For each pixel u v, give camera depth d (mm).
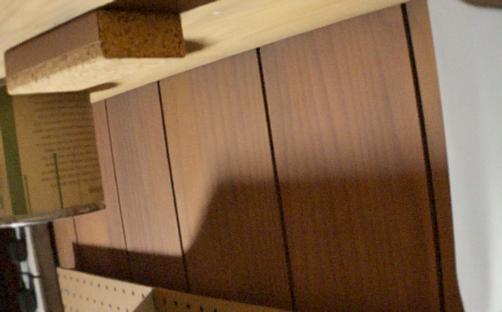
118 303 822
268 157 592
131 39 352
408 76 458
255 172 610
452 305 449
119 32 346
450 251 446
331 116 524
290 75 556
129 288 790
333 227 537
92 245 929
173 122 711
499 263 82
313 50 531
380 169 490
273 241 601
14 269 1277
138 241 810
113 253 875
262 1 390
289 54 554
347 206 522
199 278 709
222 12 406
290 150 568
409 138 465
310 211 557
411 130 462
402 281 485
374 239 503
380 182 492
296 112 556
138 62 368
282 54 561
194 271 716
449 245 446
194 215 701
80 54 351
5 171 521
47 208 522
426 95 448
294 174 568
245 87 606
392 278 492
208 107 656
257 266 625
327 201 540
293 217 575
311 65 535
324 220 545
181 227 725
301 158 558
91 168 557
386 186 487
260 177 605
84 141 552
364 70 490
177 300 700
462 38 74
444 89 96
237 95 617
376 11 473
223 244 665
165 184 740
